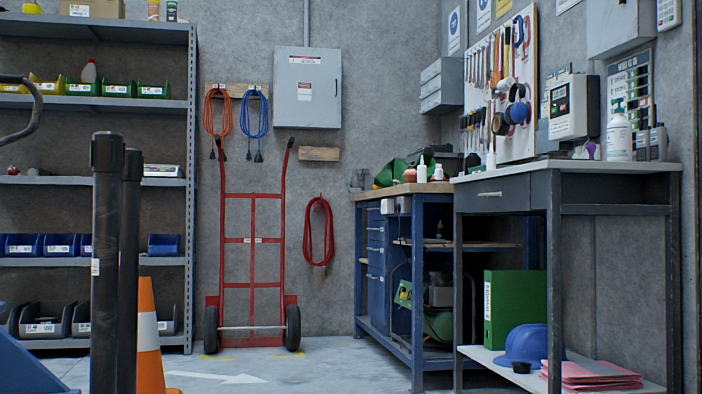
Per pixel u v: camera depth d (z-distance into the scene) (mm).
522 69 2958
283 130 4027
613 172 2019
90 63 3692
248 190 3973
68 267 3761
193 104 3494
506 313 2554
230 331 3923
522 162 3026
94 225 1538
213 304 3654
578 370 2037
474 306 2842
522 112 2854
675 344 1927
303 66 3948
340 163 4088
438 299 2931
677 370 1925
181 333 3550
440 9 4243
